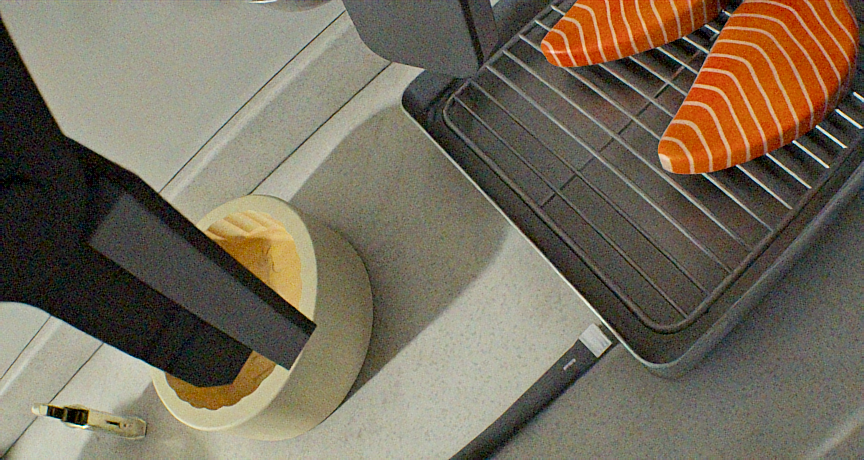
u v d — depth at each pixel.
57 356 0.377
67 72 0.270
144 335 0.052
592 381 0.232
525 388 0.244
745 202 0.214
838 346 0.191
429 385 0.266
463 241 0.288
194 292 0.051
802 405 0.189
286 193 0.361
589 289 0.246
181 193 0.347
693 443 0.204
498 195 0.286
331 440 0.277
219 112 0.338
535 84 0.304
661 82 0.270
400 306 0.290
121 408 0.360
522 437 0.236
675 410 0.212
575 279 0.251
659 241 0.241
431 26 0.082
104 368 0.385
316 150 0.364
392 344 0.283
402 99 0.299
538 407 0.233
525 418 0.233
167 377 0.286
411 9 0.081
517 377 0.248
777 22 0.211
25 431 0.411
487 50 0.085
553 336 0.248
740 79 0.212
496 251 0.278
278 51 0.331
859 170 0.181
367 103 0.359
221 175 0.354
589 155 0.273
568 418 0.231
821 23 0.201
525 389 0.244
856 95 0.206
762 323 0.209
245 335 0.060
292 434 0.282
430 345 0.274
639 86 0.275
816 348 0.195
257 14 0.308
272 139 0.356
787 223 0.203
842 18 0.197
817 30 0.201
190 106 0.324
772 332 0.206
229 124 0.343
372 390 0.278
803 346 0.198
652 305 0.232
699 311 0.207
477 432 0.246
